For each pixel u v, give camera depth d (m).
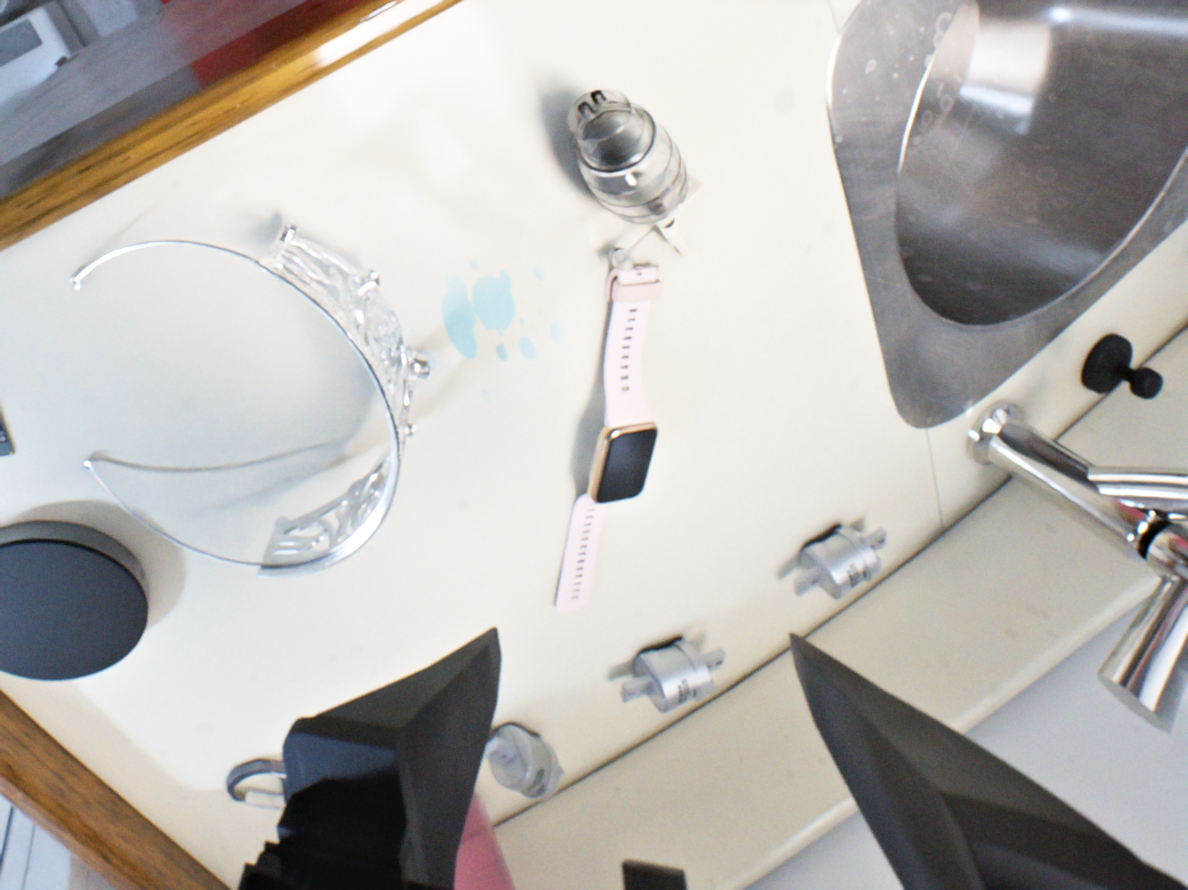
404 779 0.115
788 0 0.268
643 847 0.284
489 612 0.292
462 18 0.248
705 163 0.273
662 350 0.283
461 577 0.286
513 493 0.283
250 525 0.266
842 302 0.297
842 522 0.323
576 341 0.275
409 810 0.113
